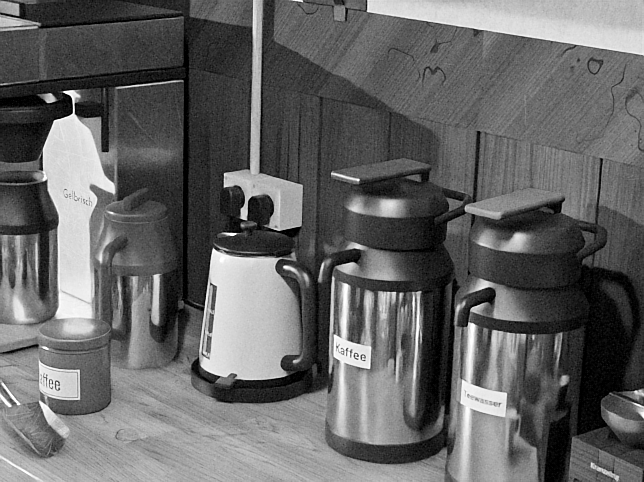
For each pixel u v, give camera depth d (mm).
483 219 1751
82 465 1886
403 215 1841
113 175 2333
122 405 2085
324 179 2285
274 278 2091
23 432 1979
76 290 2469
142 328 2202
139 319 2197
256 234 2143
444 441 1997
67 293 2496
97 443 1954
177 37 2352
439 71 2070
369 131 2195
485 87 2012
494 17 1980
